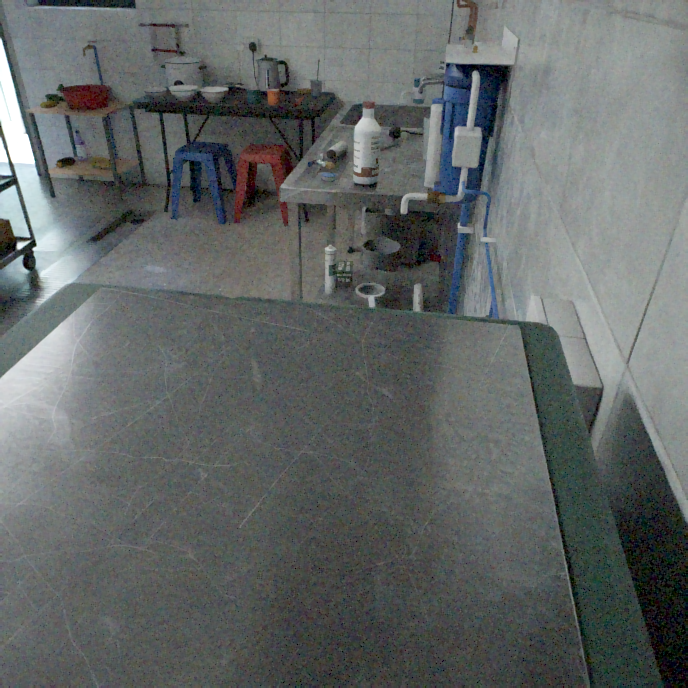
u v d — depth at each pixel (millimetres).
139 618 208
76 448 281
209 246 3585
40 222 3890
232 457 277
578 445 291
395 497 257
